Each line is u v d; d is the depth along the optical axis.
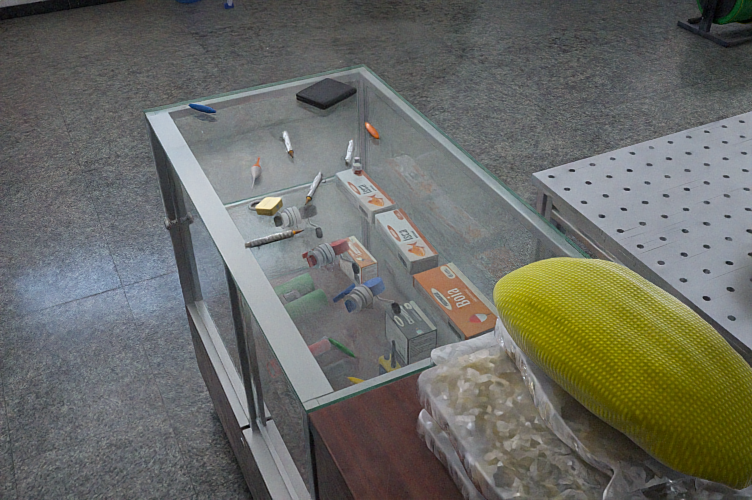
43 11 4.833
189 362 2.380
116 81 4.024
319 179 1.476
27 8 4.783
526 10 4.777
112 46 4.401
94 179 3.248
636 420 0.767
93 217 3.021
